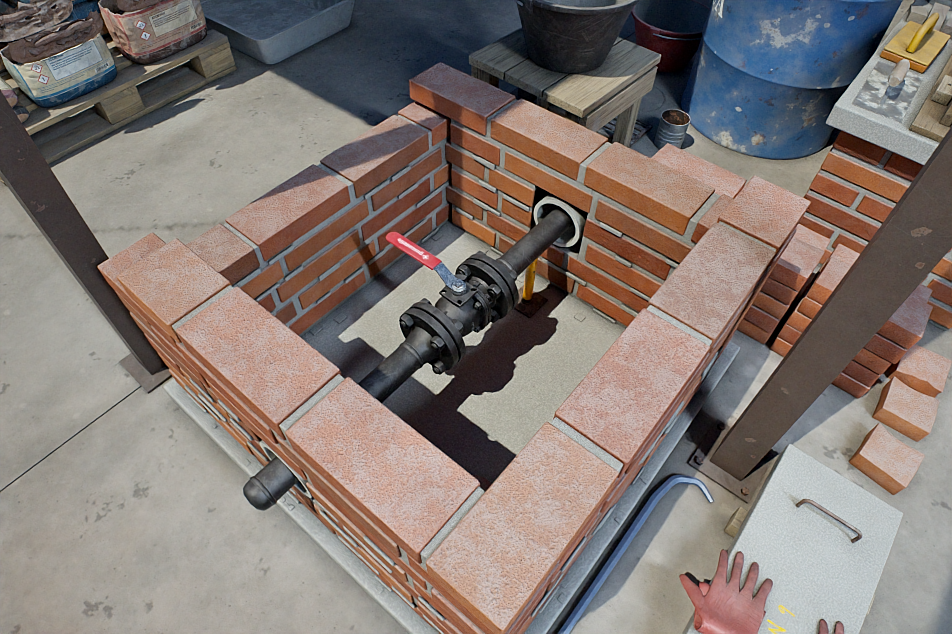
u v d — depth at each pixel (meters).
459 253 1.692
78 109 1.996
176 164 2.016
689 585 1.108
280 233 1.249
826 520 1.192
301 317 1.457
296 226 1.276
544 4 1.363
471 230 1.708
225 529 1.260
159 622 1.143
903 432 1.420
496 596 0.681
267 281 1.290
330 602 1.176
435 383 1.426
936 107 1.396
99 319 1.601
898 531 1.277
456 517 0.744
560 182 1.364
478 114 1.397
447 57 2.476
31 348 1.537
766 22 1.781
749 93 1.951
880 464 1.321
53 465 1.338
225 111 2.213
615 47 1.640
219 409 1.164
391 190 1.467
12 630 1.122
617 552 1.229
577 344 1.504
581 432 0.814
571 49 1.466
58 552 1.219
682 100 2.282
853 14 1.679
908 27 1.635
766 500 1.218
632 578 1.214
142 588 1.181
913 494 1.331
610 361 0.883
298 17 2.673
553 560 0.707
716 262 1.014
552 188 1.393
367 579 1.149
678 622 1.163
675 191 1.234
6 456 1.348
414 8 2.751
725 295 0.969
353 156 1.397
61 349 1.537
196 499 1.299
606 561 1.235
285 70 2.397
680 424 1.369
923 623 1.160
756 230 1.064
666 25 2.503
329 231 1.368
